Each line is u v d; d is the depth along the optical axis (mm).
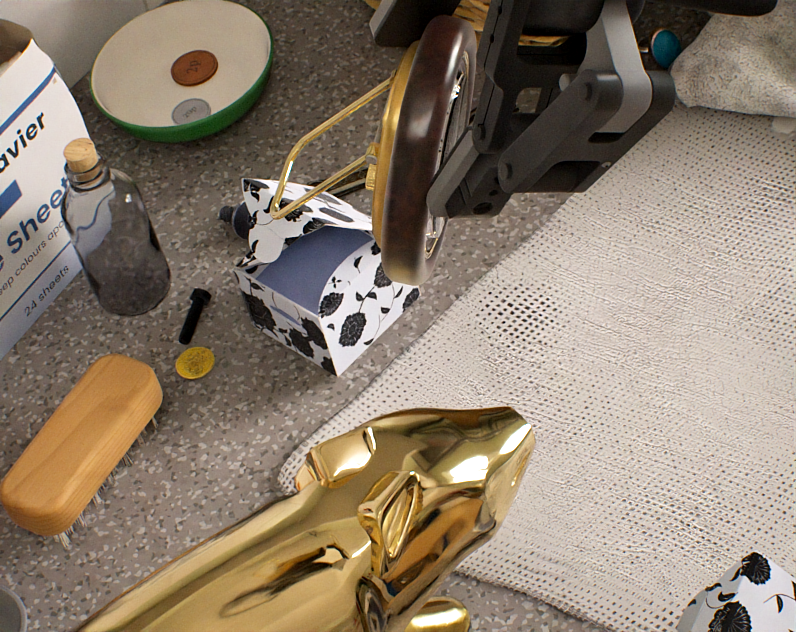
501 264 1116
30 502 1036
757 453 1017
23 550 1062
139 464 1083
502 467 860
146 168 1212
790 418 1022
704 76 1142
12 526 1073
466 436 858
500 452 862
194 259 1162
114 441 1056
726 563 983
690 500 1004
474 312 1096
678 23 1207
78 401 1069
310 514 846
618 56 616
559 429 1043
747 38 1142
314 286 1099
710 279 1085
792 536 982
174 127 1183
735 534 993
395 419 862
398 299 1105
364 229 1060
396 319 1111
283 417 1085
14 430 1111
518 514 1021
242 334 1123
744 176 1123
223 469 1071
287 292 1100
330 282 1075
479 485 847
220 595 821
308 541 836
